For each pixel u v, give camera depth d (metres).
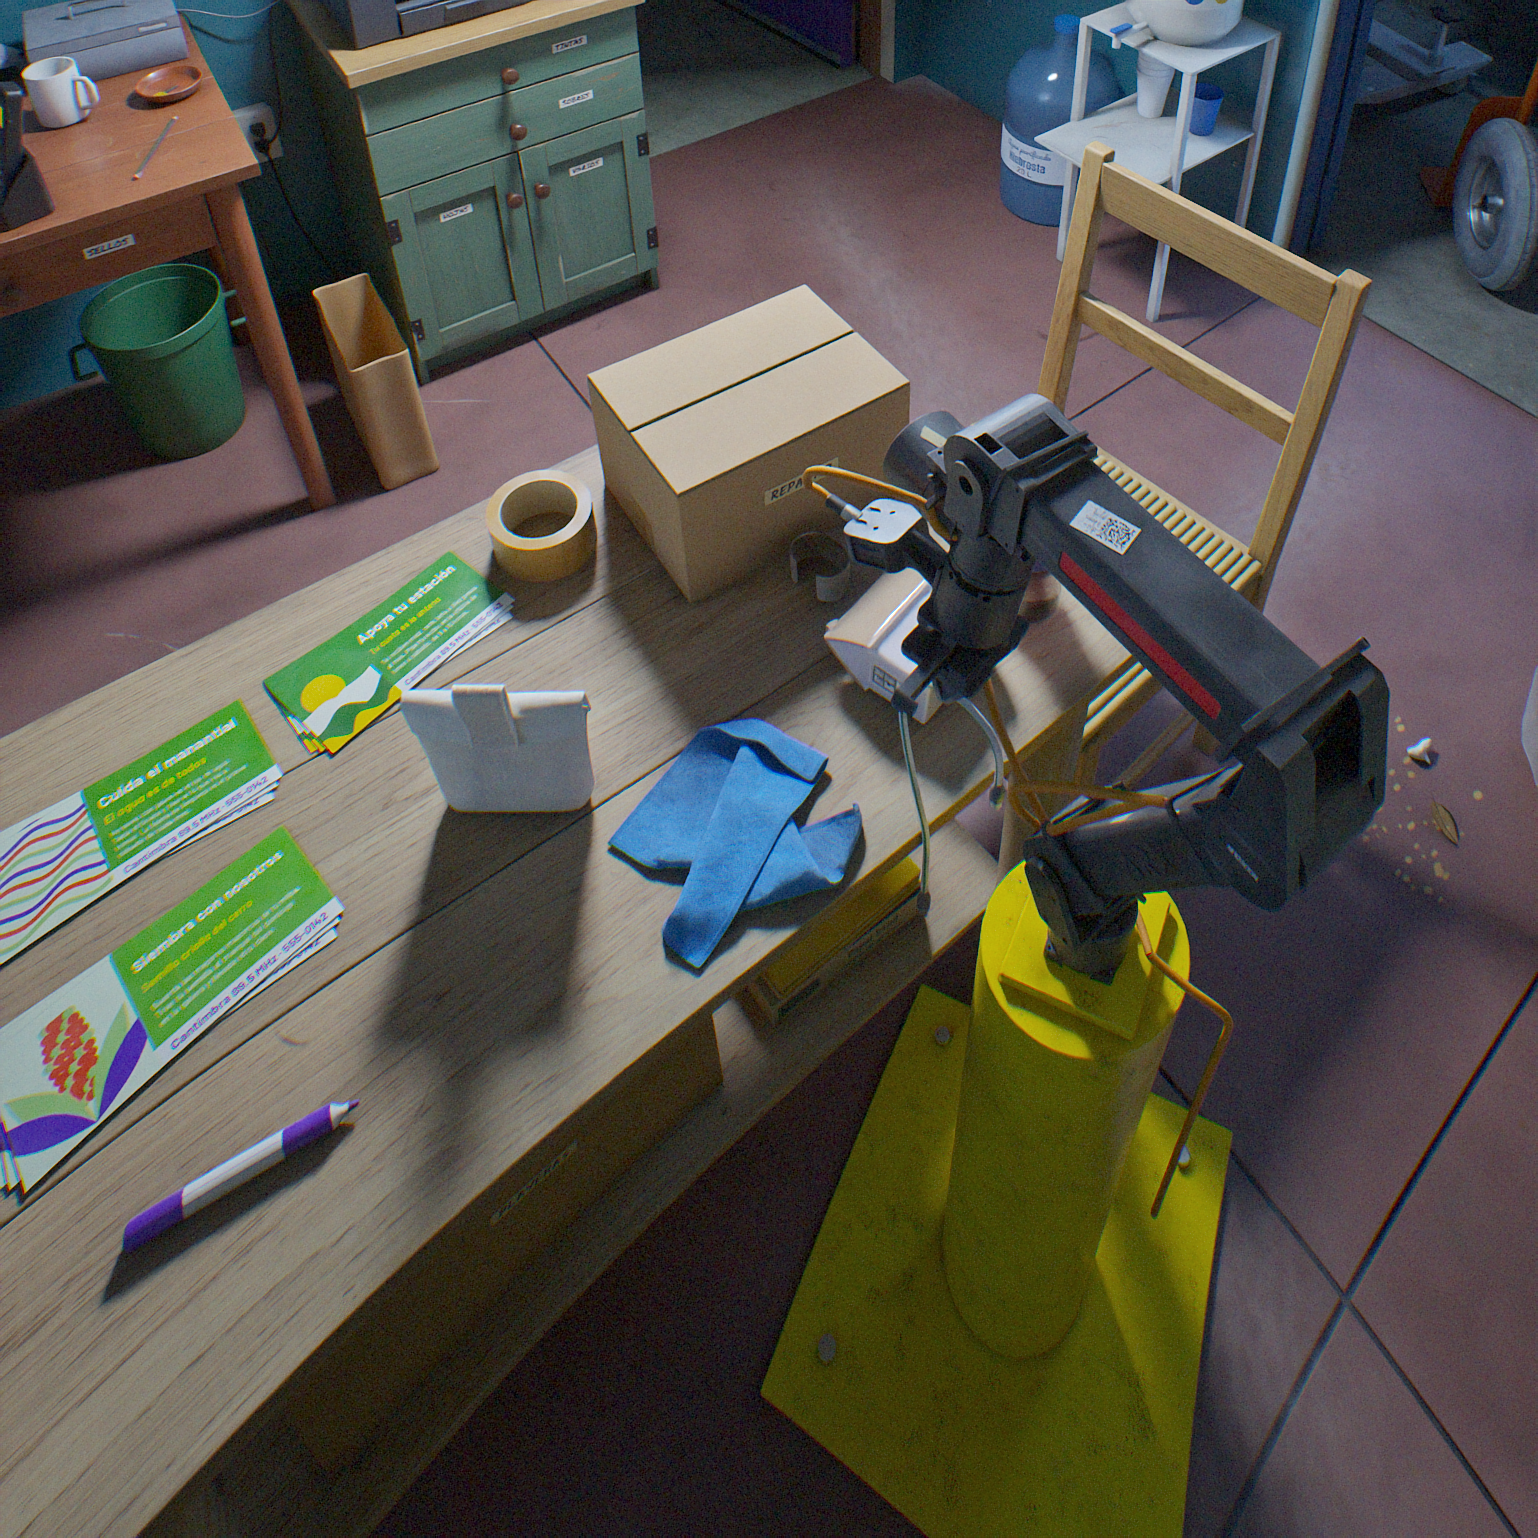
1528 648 1.859
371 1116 0.728
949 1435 1.061
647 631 1.086
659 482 1.076
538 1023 0.780
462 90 2.183
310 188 2.516
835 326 1.254
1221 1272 1.169
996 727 0.806
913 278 2.750
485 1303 1.014
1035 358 2.516
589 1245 1.062
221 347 2.152
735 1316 1.135
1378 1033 1.362
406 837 0.894
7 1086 0.737
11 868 0.851
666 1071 1.083
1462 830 1.590
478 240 2.335
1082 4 2.982
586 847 0.897
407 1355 0.953
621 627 1.088
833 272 2.763
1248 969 1.432
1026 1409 1.075
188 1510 0.706
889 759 0.977
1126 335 1.607
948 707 1.024
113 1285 0.662
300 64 2.403
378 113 2.091
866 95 3.492
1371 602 1.954
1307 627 1.913
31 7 2.028
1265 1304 1.149
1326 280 1.356
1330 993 1.404
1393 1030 1.365
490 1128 0.725
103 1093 0.734
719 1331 1.125
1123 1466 1.049
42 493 2.064
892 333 2.580
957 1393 1.083
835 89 3.520
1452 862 1.549
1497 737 1.718
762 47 3.744
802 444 1.121
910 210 2.989
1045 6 3.091
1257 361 2.509
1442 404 2.384
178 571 1.935
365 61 2.048
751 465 1.089
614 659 1.057
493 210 2.332
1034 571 1.052
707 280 2.725
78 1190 0.696
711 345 1.222
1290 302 1.405
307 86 2.430
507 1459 1.058
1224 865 0.585
